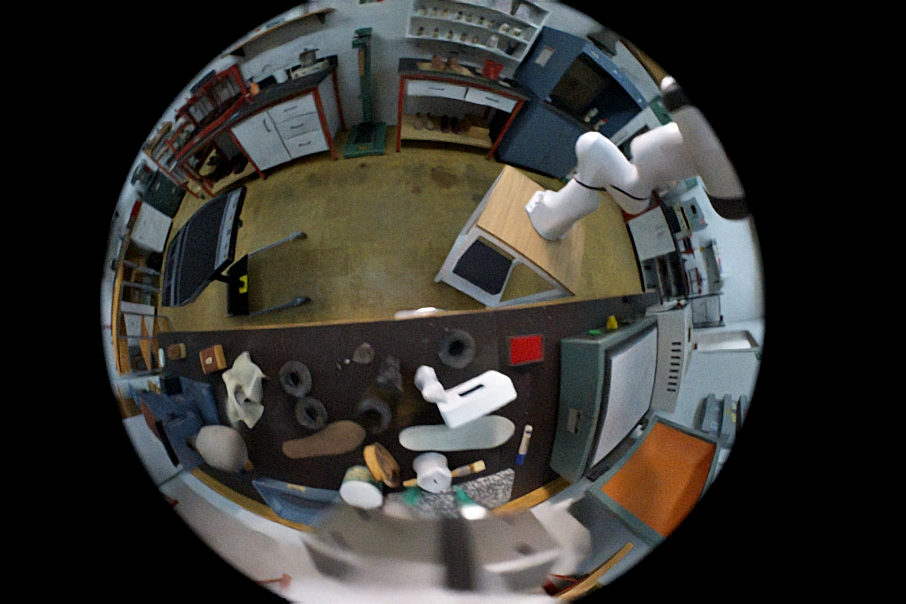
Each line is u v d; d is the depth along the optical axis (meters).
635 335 0.313
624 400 0.289
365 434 0.322
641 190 0.185
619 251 1.818
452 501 0.311
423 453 0.340
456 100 1.122
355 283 1.203
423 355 0.365
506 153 1.341
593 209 0.359
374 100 1.029
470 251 1.089
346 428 0.317
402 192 1.328
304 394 0.313
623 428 0.287
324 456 0.299
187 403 0.161
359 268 1.217
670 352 0.335
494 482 0.335
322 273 1.169
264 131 0.615
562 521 0.204
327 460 0.299
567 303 0.441
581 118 0.776
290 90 0.389
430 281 1.289
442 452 0.347
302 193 1.187
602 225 1.787
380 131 1.295
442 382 0.365
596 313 0.464
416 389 0.355
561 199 0.417
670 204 1.101
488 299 1.185
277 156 0.934
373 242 1.251
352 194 1.259
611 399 0.277
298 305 1.117
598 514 0.153
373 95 0.964
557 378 0.414
